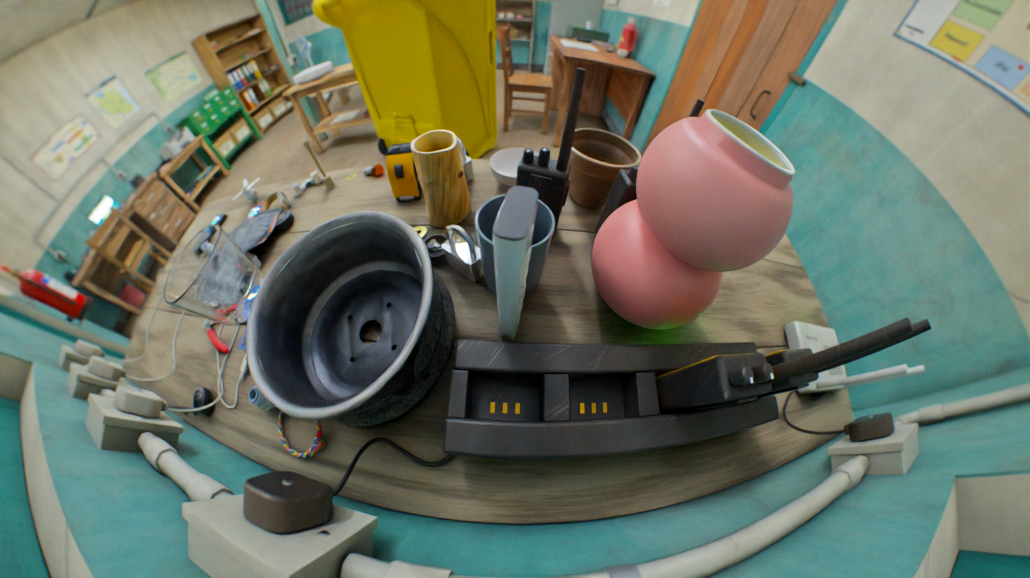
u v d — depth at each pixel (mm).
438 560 116
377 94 1196
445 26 771
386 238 227
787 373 106
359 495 185
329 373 225
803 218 477
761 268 346
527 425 177
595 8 1728
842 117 256
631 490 201
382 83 1105
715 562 72
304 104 1551
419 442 218
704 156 111
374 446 211
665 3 810
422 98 1126
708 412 180
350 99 2573
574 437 173
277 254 315
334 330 247
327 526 88
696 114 163
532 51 2798
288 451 193
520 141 1864
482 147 1648
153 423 80
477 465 211
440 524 175
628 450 169
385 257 271
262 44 1665
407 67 963
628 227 206
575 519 189
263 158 1955
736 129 126
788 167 99
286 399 138
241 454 181
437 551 128
